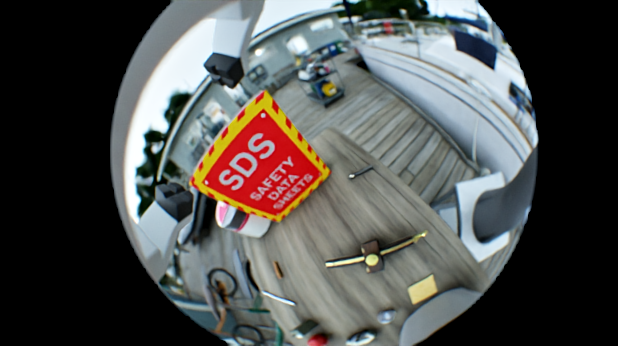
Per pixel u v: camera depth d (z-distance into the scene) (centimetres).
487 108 40.1
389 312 7.3
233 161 20.0
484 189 18.7
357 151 40.7
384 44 197.8
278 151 25.4
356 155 40.0
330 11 404.9
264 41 409.8
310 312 13.3
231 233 145.8
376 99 188.0
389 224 23.8
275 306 15.4
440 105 116.9
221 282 62.4
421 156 104.3
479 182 22.0
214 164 17.5
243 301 56.5
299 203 38.1
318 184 39.0
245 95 921.3
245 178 23.1
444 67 82.0
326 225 30.3
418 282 10.7
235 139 18.7
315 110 246.7
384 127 147.7
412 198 24.6
